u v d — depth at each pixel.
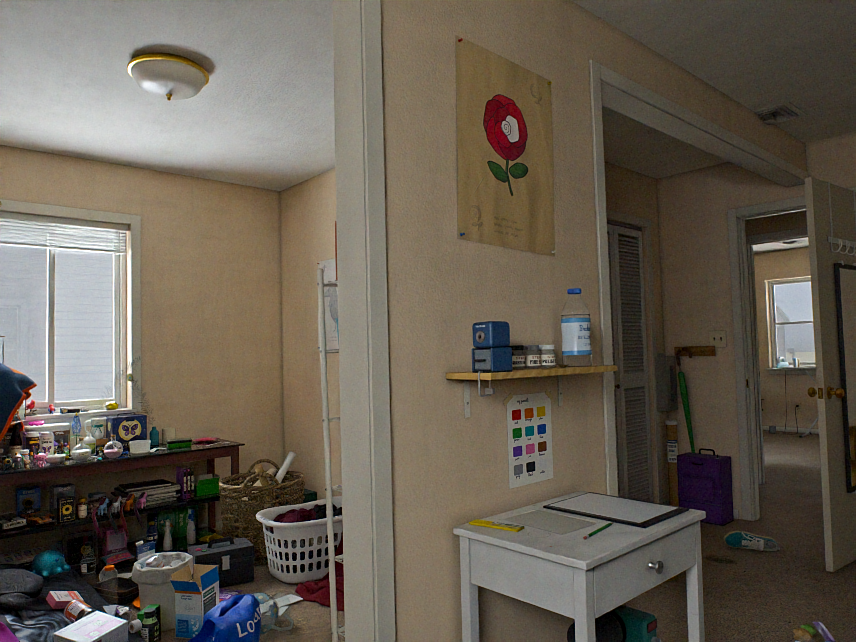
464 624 1.689
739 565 3.318
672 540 1.680
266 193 4.689
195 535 3.843
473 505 1.786
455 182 1.810
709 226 4.398
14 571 2.758
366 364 1.564
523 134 2.029
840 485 3.238
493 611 1.817
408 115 1.703
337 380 4.152
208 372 4.318
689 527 1.748
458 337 1.783
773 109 3.361
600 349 2.260
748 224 5.318
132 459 3.541
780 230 5.128
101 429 3.710
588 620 1.408
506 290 1.933
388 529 1.565
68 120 3.248
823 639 2.449
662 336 4.621
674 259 4.587
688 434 4.441
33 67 2.650
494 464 1.853
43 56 2.558
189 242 4.279
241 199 4.552
